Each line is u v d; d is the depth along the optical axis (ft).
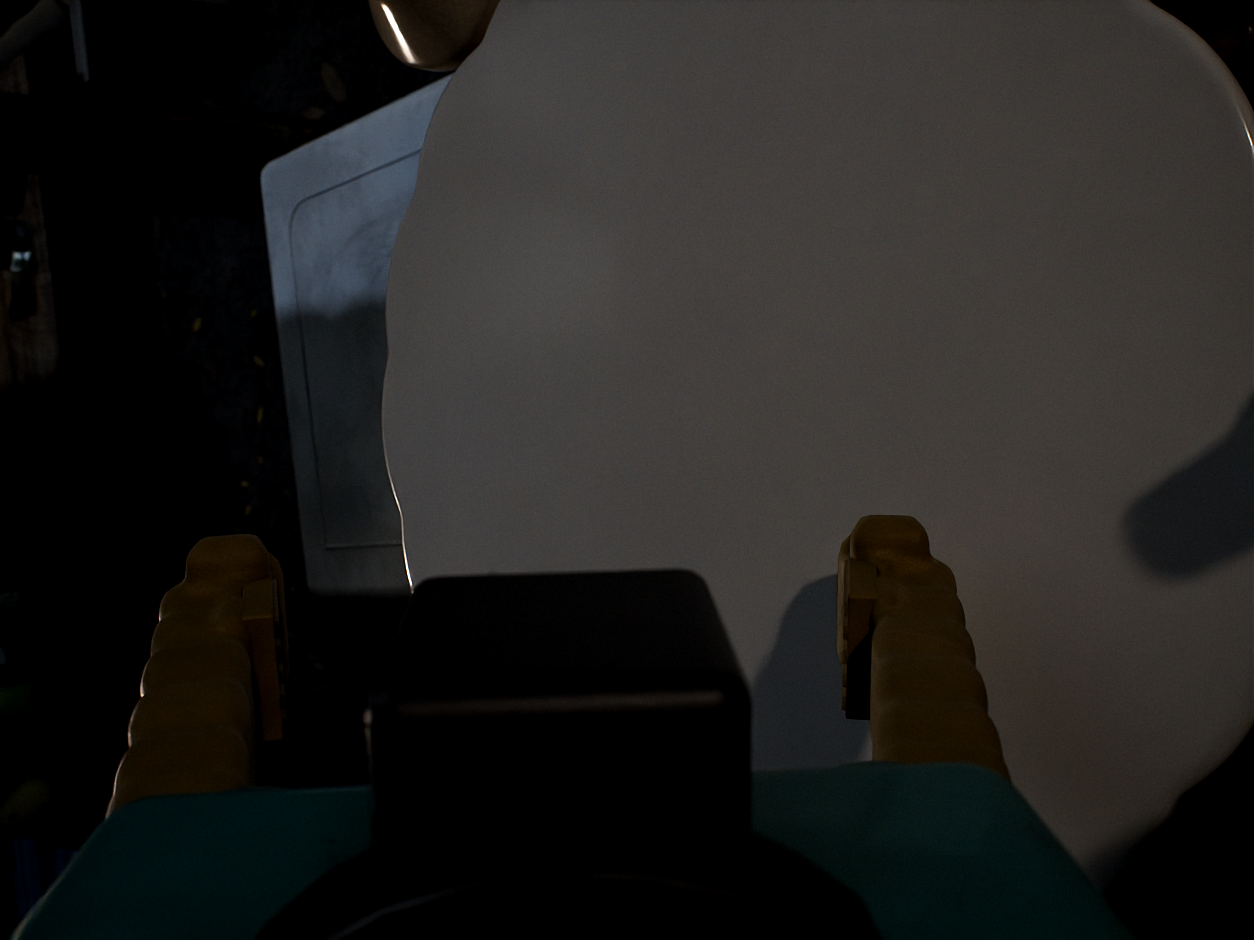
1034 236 0.848
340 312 3.402
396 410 1.387
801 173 0.977
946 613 0.742
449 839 0.323
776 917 0.304
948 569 0.833
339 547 3.502
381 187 3.219
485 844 0.315
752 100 1.005
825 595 0.997
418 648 0.359
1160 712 0.815
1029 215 0.849
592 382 1.163
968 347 0.889
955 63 0.877
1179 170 0.777
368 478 3.377
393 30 1.320
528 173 1.200
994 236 0.868
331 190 3.382
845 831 0.389
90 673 4.479
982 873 0.363
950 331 0.898
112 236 4.702
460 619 0.384
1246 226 0.753
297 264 3.534
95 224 4.660
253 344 8.275
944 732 0.566
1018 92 0.847
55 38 4.928
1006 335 0.868
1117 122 0.802
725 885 0.305
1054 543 0.857
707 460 1.072
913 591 0.776
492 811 0.333
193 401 8.941
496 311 1.252
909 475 0.933
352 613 6.381
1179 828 1.237
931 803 0.406
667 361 1.095
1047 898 0.349
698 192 1.053
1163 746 0.816
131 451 4.692
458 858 0.311
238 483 8.582
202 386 8.826
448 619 0.384
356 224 3.313
